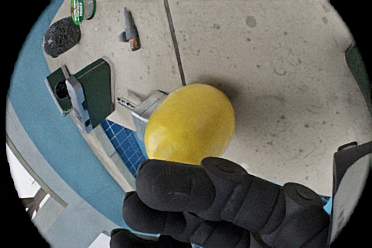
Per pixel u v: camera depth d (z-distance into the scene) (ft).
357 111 0.239
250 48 0.341
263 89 0.388
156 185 0.169
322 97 0.297
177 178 0.179
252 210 0.169
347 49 0.182
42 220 1.898
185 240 0.236
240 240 0.203
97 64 0.630
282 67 0.324
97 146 2.046
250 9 0.279
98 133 1.836
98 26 0.566
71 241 2.235
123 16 0.468
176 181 0.177
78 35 0.664
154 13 0.408
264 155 0.519
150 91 0.647
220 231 0.214
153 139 0.327
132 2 0.412
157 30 0.445
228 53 0.381
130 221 0.200
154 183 0.170
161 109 0.349
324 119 0.321
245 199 0.178
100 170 2.905
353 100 0.237
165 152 0.314
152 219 0.205
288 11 0.233
